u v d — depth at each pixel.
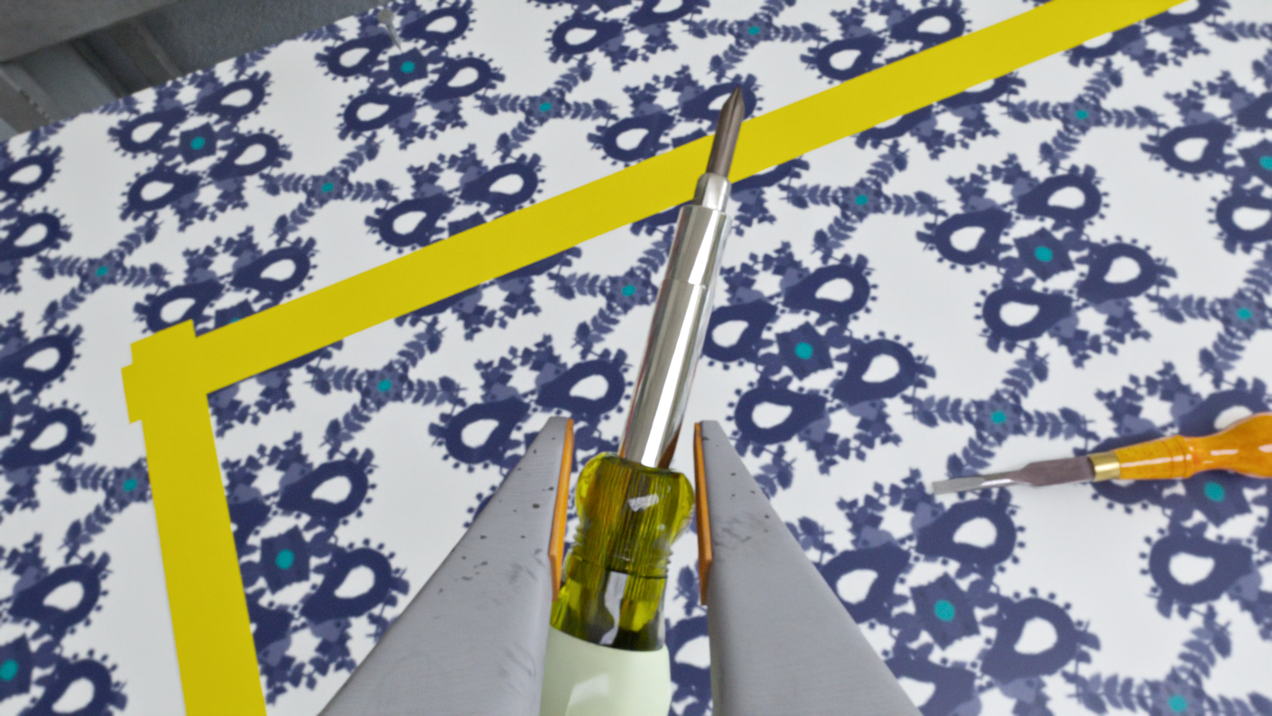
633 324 0.482
